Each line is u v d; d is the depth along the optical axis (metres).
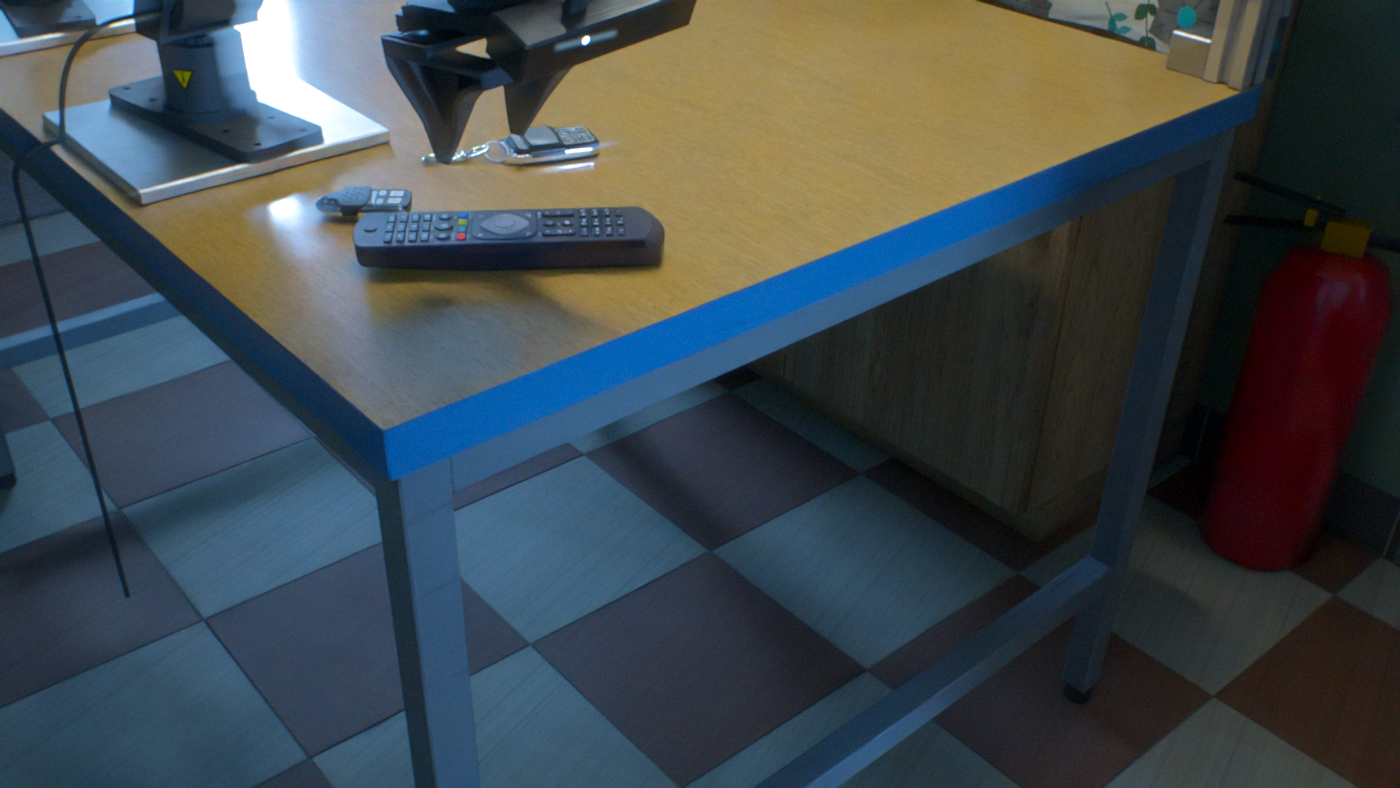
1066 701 1.616
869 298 0.957
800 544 1.865
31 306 2.402
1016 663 1.671
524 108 0.834
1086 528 1.913
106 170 0.960
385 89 1.143
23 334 1.880
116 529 1.859
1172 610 1.764
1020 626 1.405
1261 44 1.187
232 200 0.939
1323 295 1.623
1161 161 1.166
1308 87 1.730
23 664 1.629
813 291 0.892
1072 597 1.448
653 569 1.812
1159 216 1.695
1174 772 1.524
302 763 1.507
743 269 0.865
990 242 1.034
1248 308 1.904
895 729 1.286
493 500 1.936
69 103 1.097
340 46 1.241
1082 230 1.583
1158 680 1.651
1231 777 1.519
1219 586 1.809
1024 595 1.783
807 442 2.085
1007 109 1.136
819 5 1.396
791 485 1.985
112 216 0.946
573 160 1.016
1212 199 1.266
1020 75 1.215
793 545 1.863
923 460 1.899
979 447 1.803
